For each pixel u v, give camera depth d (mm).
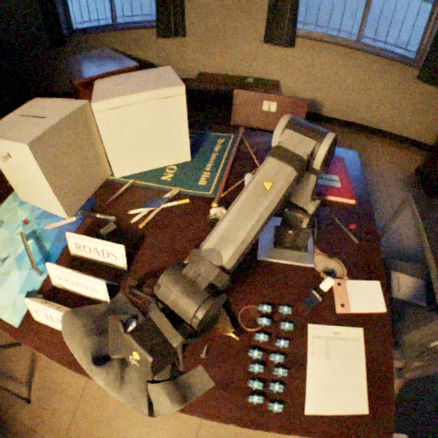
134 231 728
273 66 2418
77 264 646
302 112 1253
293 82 2498
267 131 1353
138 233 724
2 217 742
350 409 421
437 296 550
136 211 768
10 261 631
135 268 648
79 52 2657
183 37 2285
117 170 857
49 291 586
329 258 682
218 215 684
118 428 900
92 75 1691
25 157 561
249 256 683
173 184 862
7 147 561
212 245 299
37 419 861
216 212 712
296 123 339
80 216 747
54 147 603
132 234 721
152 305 304
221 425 942
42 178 609
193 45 2418
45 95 3263
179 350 267
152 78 765
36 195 711
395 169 2237
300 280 637
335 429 398
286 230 642
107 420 919
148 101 713
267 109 1282
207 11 2101
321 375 477
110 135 749
